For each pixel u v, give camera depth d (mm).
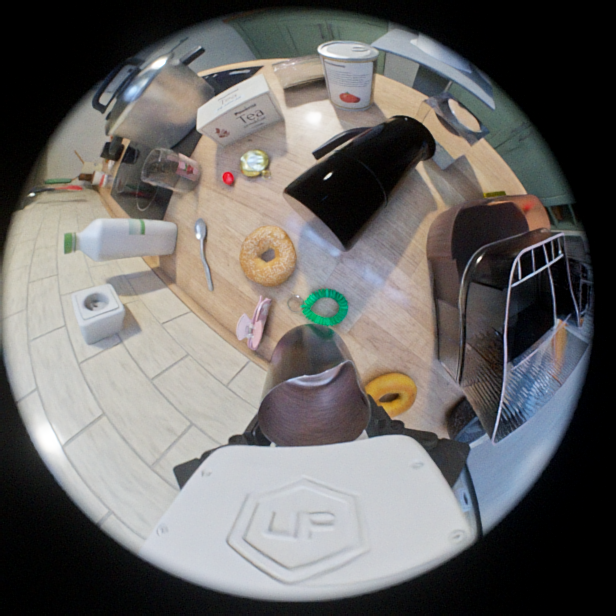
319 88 137
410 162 112
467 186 133
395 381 218
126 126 87
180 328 242
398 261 201
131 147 254
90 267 172
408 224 184
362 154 108
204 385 192
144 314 211
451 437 181
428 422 249
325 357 106
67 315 94
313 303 242
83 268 155
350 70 64
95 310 126
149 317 214
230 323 299
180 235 281
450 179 141
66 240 76
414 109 111
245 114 144
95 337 115
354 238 147
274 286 257
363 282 222
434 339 211
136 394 121
